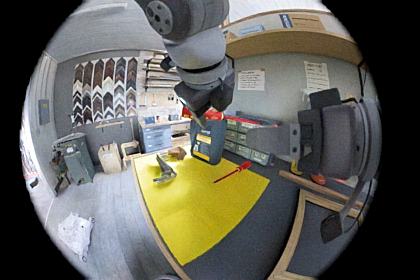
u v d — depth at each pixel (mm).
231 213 244
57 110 592
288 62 353
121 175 1504
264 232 163
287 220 173
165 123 1978
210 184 373
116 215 749
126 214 822
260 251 114
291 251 70
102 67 1141
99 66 1086
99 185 1095
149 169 440
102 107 1476
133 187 1300
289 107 442
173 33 54
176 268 90
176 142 2640
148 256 426
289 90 414
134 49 1465
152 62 1735
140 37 1133
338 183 179
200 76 102
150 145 1910
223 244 154
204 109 163
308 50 202
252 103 632
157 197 292
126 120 1947
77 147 837
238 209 255
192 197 308
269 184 346
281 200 254
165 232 178
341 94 144
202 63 87
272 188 321
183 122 2298
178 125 2862
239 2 428
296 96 390
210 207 270
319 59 183
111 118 1686
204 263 107
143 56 1687
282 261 57
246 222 208
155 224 195
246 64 576
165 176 353
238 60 611
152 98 2198
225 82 142
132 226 699
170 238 164
